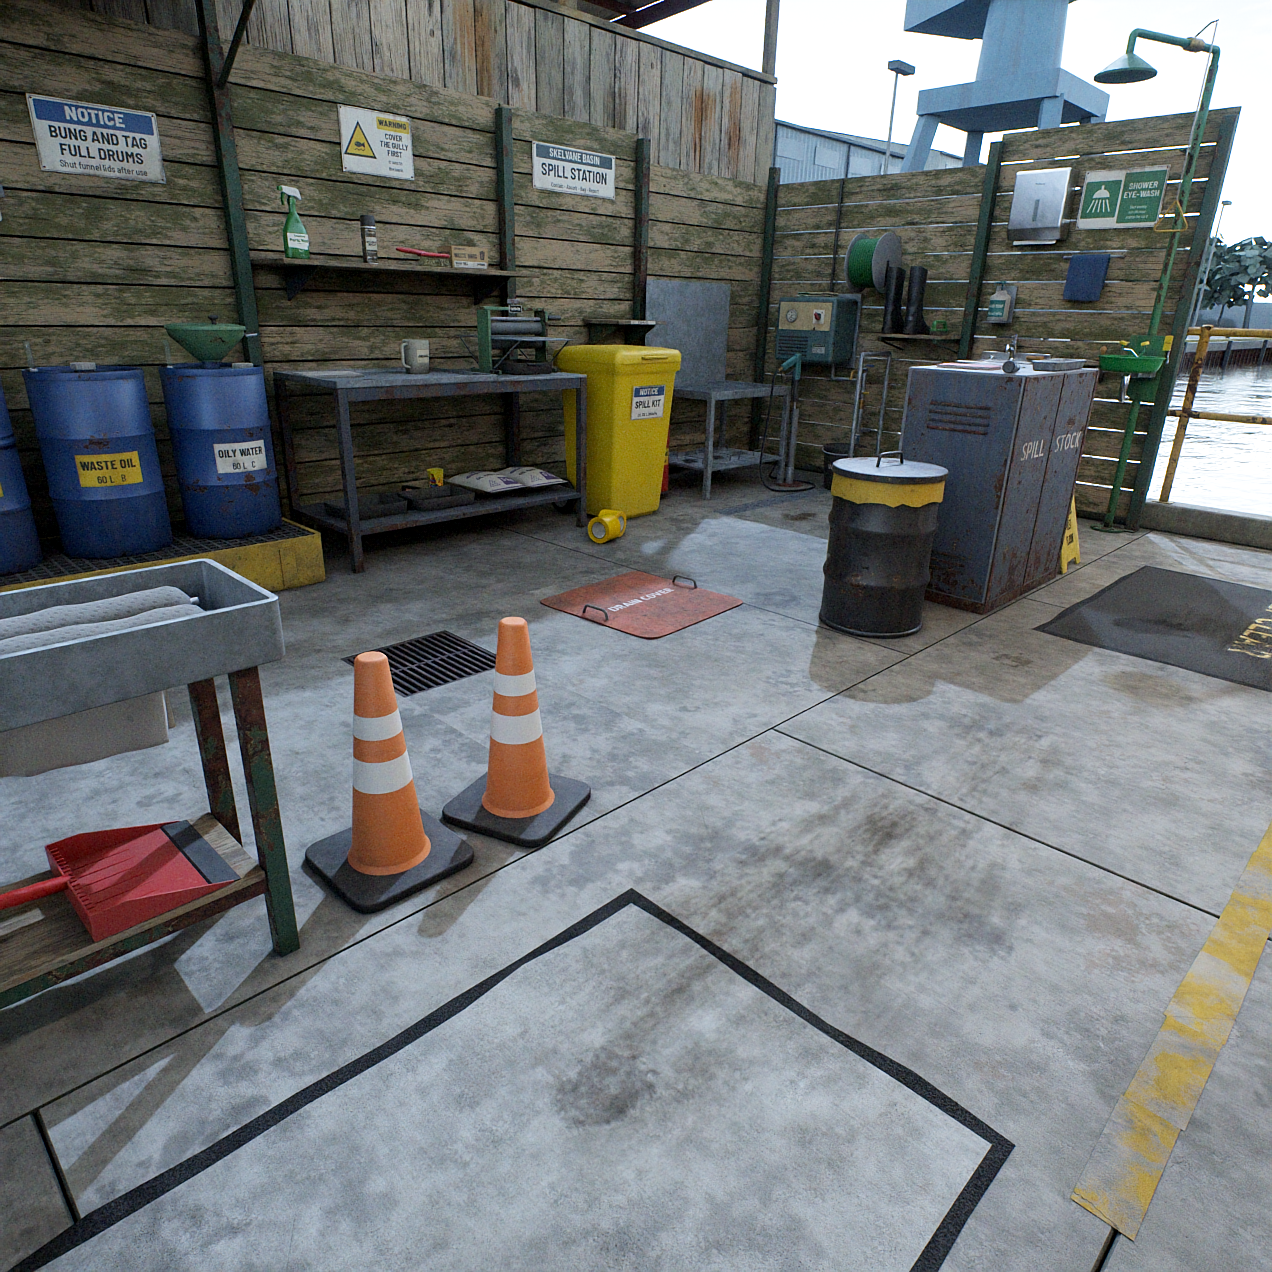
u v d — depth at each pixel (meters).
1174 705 2.578
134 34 3.150
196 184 3.419
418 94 3.948
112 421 2.925
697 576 3.704
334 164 3.772
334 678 2.612
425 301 4.255
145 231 3.341
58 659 1.103
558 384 4.110
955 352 5.159
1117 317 4.545
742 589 3.546
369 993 1.427
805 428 6.079
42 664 1.092
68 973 1.249
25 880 1.392
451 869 1.720
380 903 1.614
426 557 3.877
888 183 5.237
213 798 1.560
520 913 1.624
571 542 4.186
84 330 3.289
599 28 4.672
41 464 3.308
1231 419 4.404
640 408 4.409
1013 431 3.070
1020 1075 1.305
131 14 3.200
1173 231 4.011
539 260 4.662
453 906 1.638
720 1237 1.064
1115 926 1.631
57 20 2.988
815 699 2.554
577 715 2.416
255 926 1.572
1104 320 4.591
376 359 4.253
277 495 3.472
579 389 4.220
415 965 1.490
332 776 2.074
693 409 5.876
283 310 3.788
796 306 5.562
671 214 5.247
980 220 4.854
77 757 1.453
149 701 1.516
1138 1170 1.162
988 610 3.344
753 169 5.781
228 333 3.156
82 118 3.105
